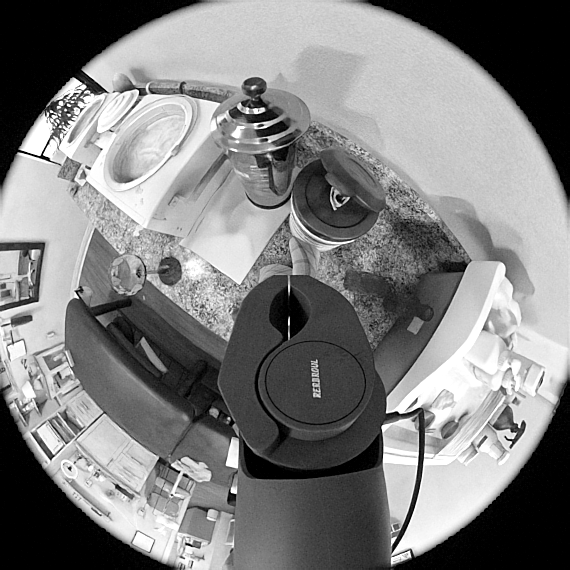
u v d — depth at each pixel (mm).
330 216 219
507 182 108
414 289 387
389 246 376
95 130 201
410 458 237
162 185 206
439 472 537
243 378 66
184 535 1001
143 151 237
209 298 392
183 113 211
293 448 53
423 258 378
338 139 257
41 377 651
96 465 706
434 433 306
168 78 255
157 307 1333
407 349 299
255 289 122
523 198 93
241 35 106
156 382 746
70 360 670
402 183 265
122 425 745
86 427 1027
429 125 157
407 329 331
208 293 391
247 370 69
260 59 172
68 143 174
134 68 162
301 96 254
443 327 221
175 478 1538
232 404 56
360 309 393
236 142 138
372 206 156
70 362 665
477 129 90
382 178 280
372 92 166
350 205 222
